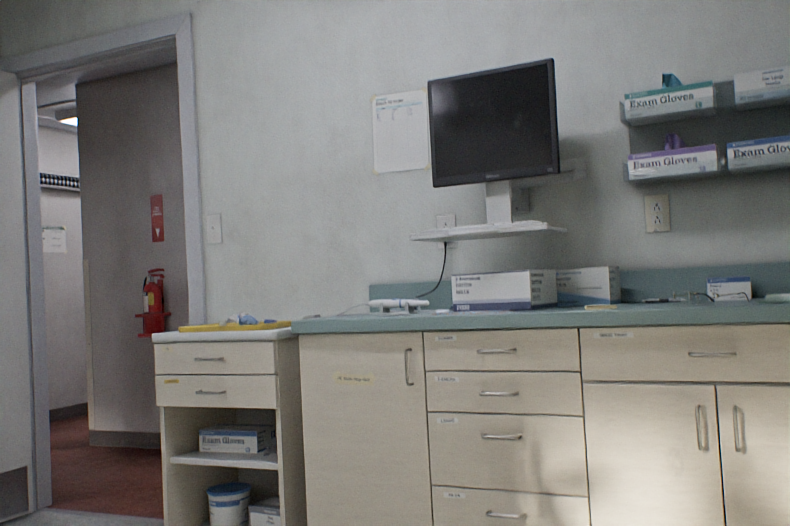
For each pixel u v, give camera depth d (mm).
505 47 2641
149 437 5079
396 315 2368
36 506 3702
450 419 2178
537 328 2087
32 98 3816
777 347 1819
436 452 2197
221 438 2769
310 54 2985
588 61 2518
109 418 5239
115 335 5218
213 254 3191
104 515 3526
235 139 3142
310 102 2985
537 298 2204
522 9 2615
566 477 2034
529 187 2602
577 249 2531
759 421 1835
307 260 2990
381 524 2273
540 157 2344
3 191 3590
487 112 2419
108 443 5238
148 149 5094
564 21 2553
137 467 4510
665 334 1926
